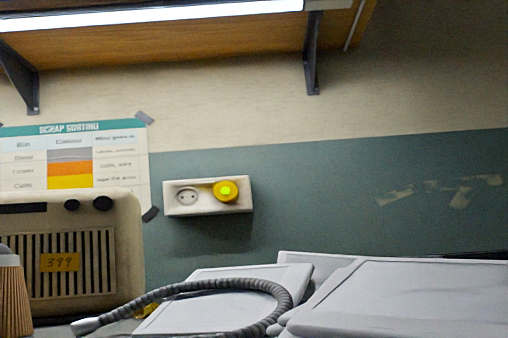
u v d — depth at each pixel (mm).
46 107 1059
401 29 1088
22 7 826
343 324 328
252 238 983
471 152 1018
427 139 1026
